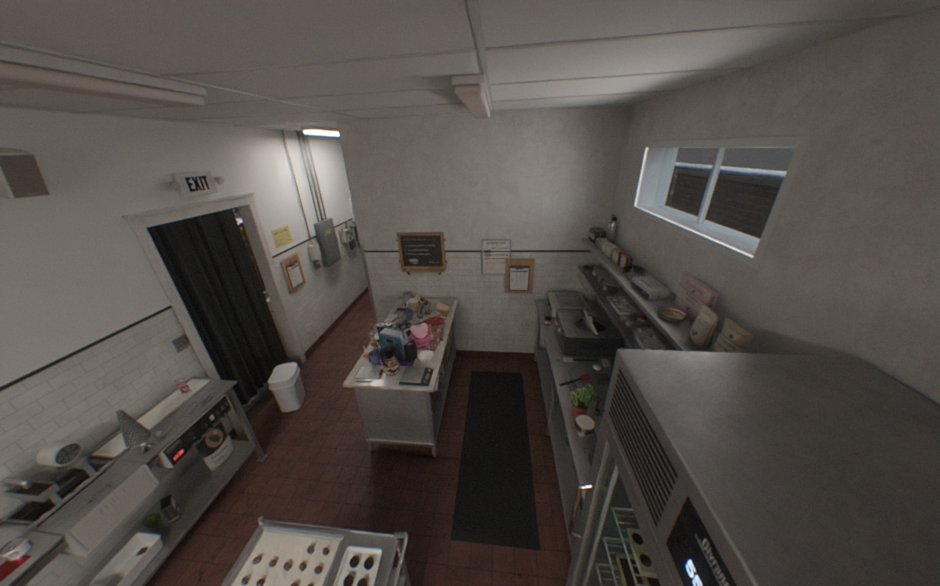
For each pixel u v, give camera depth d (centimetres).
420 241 339.9
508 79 142.6
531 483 247.8
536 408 318.8
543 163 292.0
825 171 104.7
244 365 333.0
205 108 187.2
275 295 357.6
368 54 97.7
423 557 205.8
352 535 147.6
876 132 90.7
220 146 280.8
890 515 54.5
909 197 83.3
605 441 111.5
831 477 60.9
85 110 176.5
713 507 56.8
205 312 289.2
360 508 235.8
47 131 173.2
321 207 442.1
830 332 102.6
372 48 92.3
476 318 375.4
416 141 296.6
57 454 162.7
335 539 146.1
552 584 190.6
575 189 298.6
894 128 86.6
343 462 271.5
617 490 125.1
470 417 310.8
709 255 161.7
